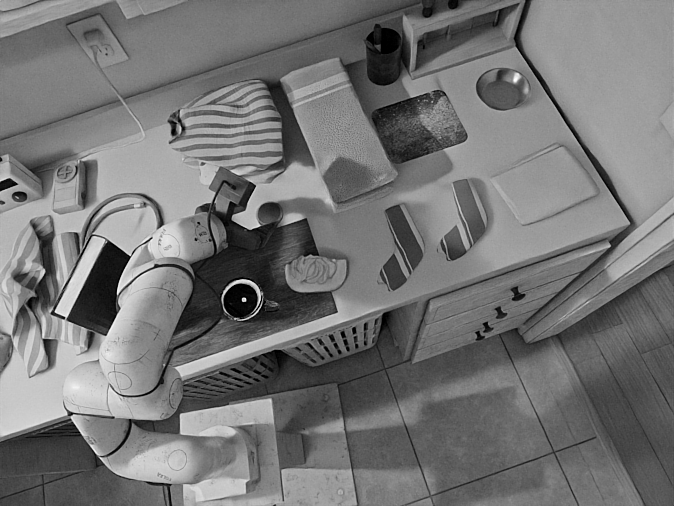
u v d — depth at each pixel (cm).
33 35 88.6
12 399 94.5
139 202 109.0
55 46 91.9
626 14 80.3
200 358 93.4
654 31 75.9
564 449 161.9
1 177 102.2
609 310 177.7
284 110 114.6
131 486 171.9
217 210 84.1
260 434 104.2
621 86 87.2
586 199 96.3
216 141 103.4
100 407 65.1
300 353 145.6
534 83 110.0
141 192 110.0
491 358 175.7
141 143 115.5
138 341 59.8
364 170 95.6
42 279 102.1
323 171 97.5
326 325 93.5
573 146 102.7
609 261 106.4
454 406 170.8
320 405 174.6
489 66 113.2
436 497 160.4
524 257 94.5
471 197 98.5
